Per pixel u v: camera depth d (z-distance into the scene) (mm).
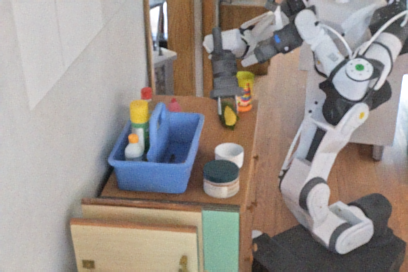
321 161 2350
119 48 1991
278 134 4038
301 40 2034
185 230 1417
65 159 1545
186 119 2017
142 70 2325
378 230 2730
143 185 1787
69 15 1525
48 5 1391
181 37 3429
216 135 2097
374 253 2703
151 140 1801
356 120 2312
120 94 2030
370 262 2652
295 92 4615
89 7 1674
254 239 2732
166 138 1992
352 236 2582
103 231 1454
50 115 1432
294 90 4647
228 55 2136
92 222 1447
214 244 1690
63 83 1505
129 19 2099
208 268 1733
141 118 1814
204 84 3654
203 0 3416
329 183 3510
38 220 1395
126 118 2123
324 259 2672
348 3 2119
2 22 1175
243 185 1819
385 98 2418
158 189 1787
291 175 2398
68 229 1596
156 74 3097
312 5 2033
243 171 1888
